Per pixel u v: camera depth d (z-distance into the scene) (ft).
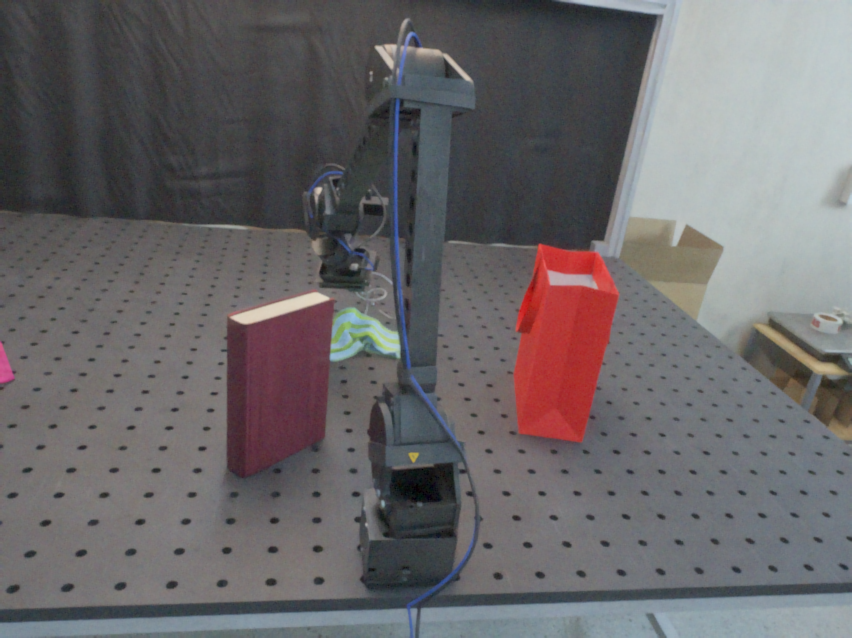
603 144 6.381
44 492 2.763
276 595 2.428
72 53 5.367
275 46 5.589
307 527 2.759
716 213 9.296
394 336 4.372
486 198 6.382
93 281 4.704
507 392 3.970
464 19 5.708
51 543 2.523
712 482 3.386
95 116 5.621
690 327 5.239
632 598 2.688
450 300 5.161
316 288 5.064
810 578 2.836
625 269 6.376
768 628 6.516
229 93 5.707
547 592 2.597
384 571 2.493
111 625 2.388
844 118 8.974
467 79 2.311
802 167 9.185
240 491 2.909
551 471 3.309
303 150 6.002
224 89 5.684
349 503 2.922
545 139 6.263
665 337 5.001
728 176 9.094
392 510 2.447
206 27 5.456
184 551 2.584
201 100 5.668
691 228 8.800
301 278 5.209
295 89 5.776
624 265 6.486
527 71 5.997
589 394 3.469
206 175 5.930
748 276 9.778
